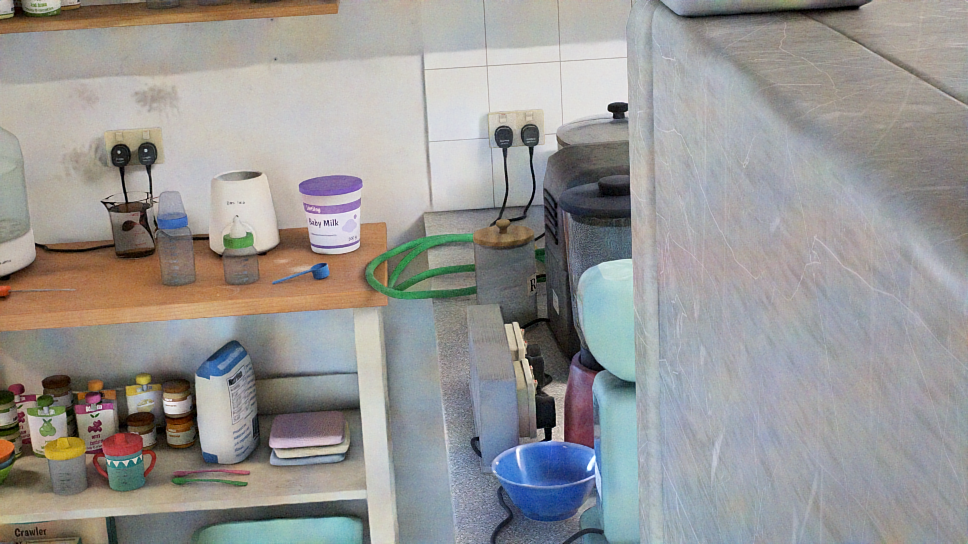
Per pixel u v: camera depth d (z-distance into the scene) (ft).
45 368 11.625
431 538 12.169
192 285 10.177
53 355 11.601
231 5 10.530
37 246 11.219
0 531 11.228
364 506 12.065
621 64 11.210
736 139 1.292
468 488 7.013
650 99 1.782
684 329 1.605
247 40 11.047
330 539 11.624
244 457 10.894
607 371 6.186
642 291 1.885
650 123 1.791
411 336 11.710
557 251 8.213
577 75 11.214
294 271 10.351
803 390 1.121
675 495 1.736
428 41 11.091
